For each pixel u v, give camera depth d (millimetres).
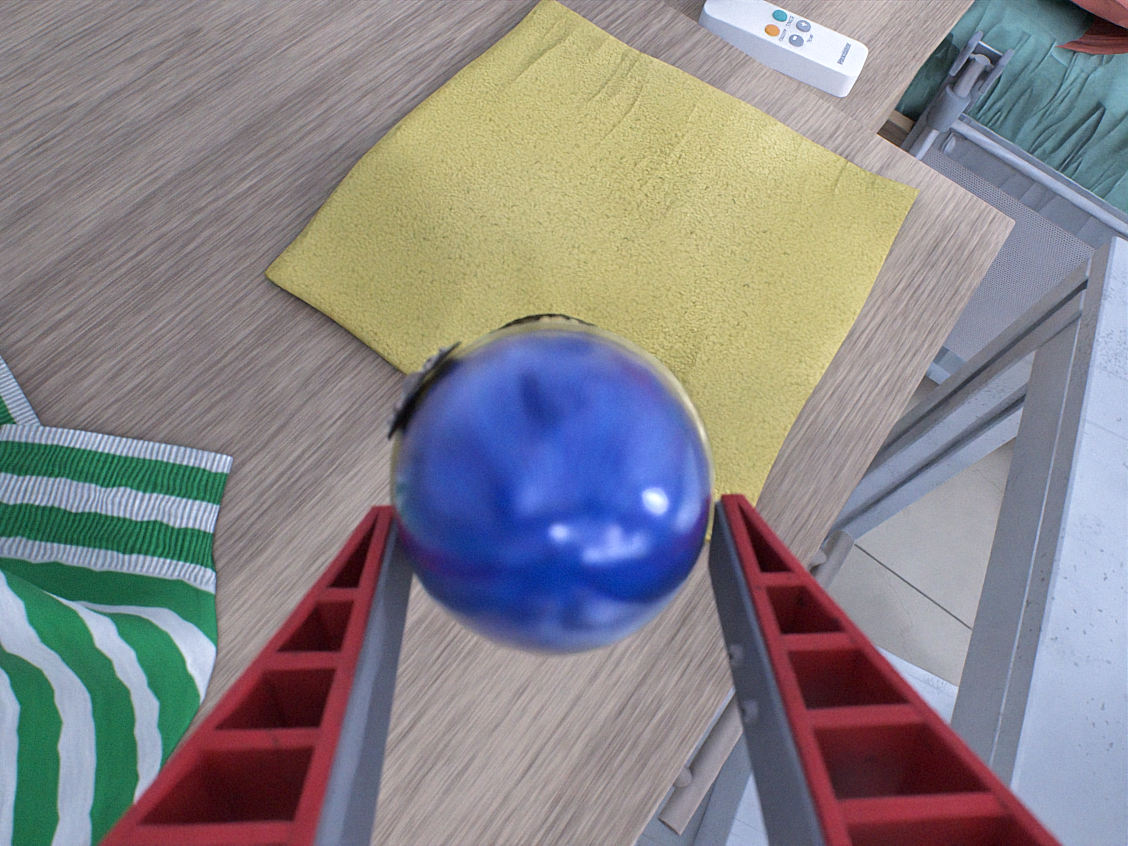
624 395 111
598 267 343
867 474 581
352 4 399
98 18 373
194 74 365
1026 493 350
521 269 335
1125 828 259
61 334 300
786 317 344
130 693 244
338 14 395
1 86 347
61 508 269
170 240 325
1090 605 293
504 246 340
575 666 273
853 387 339
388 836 243
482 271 332
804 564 301
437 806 249
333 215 334
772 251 359
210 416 294
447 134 364
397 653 130
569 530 99
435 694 263
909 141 1008
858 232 370
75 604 236
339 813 94
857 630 110
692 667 278
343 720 100
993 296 1098
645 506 104
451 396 115
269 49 378
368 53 386
